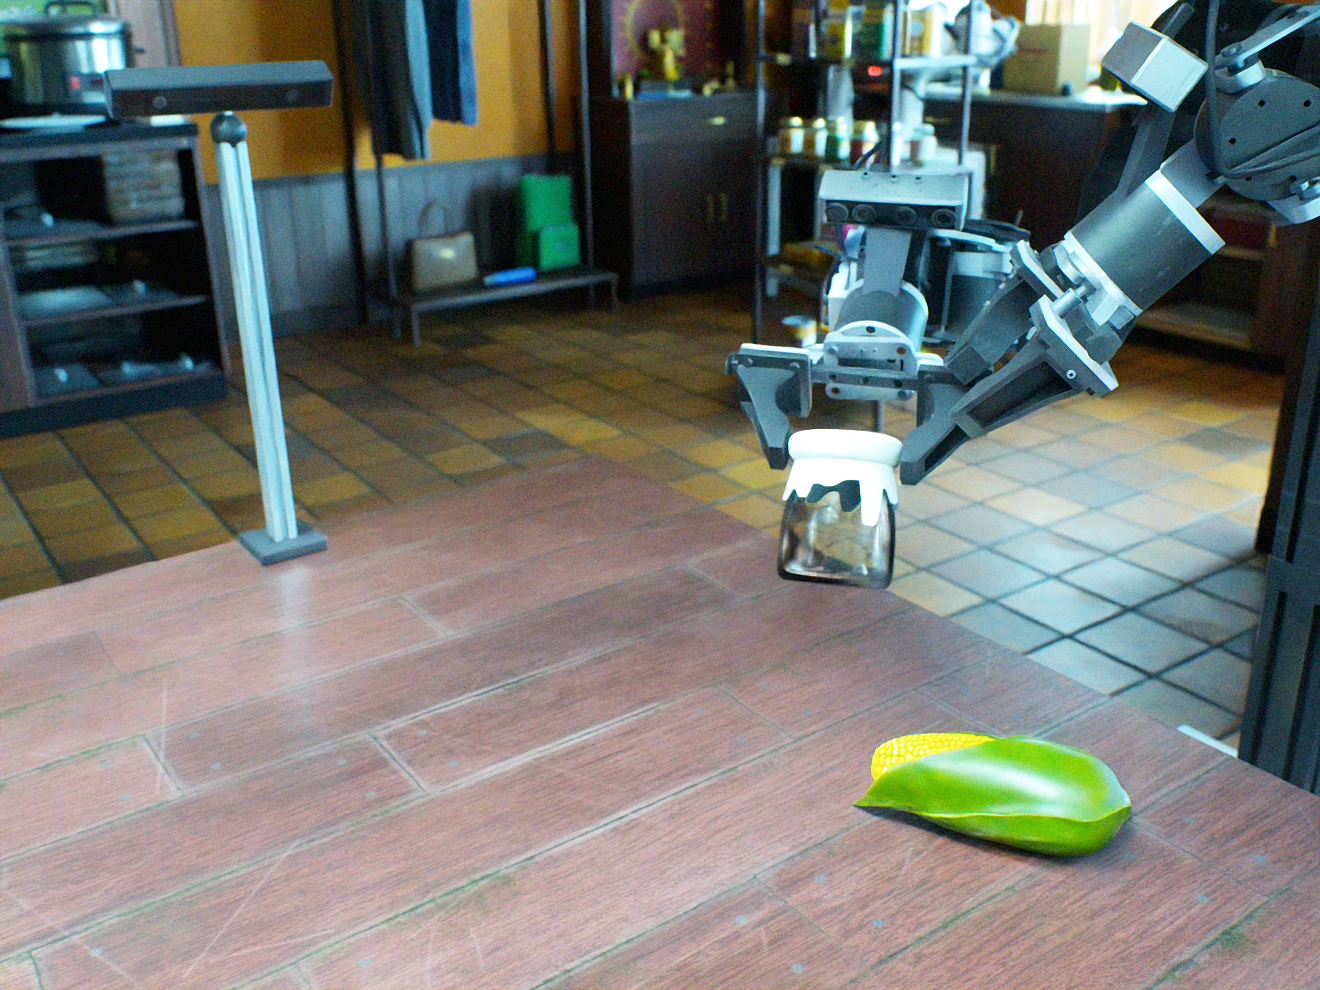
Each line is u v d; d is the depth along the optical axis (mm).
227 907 687
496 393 4267
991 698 876
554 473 1305
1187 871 701
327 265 5073
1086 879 696
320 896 694
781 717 857
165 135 3807
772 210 5238
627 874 707
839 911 675
